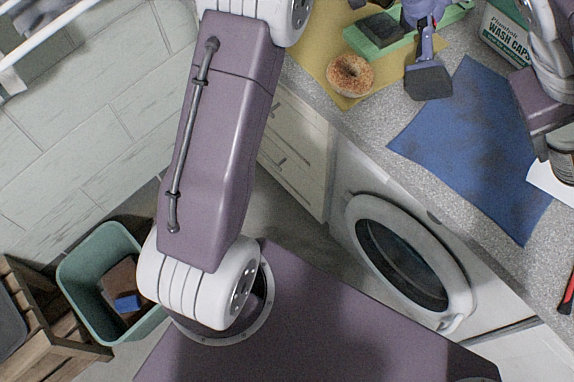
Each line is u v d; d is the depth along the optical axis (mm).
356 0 611
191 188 378
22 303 1148
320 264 1600
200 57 357
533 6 207
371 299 533
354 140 803
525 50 761
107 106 1167
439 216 723
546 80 282
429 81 722
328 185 1246
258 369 507
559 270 632
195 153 377
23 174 1098
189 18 1153
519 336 823
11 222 1178
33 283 1371
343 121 793
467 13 896
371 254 1286
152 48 1137
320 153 1091
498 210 689
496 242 667
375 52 828
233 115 359
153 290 426
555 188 690
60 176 1213
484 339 1017
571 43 193
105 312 1542
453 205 703
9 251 1249
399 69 833
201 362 516
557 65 248
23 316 1130
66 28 902
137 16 1025
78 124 1136
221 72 354
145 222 1735
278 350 516
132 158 1402
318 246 1631
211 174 375
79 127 1142
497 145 743
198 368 513
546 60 263
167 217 394
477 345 1052
